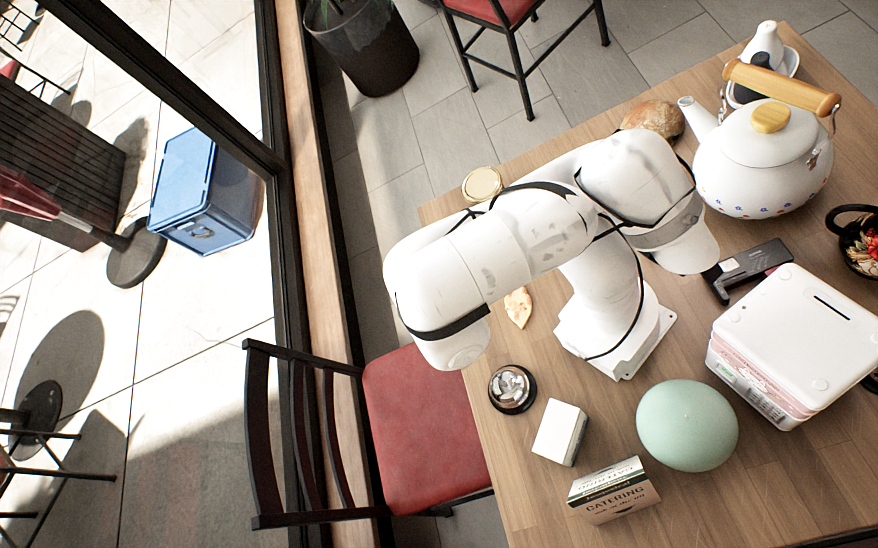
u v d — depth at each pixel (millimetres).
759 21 1682
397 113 2338
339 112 2546
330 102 2616
